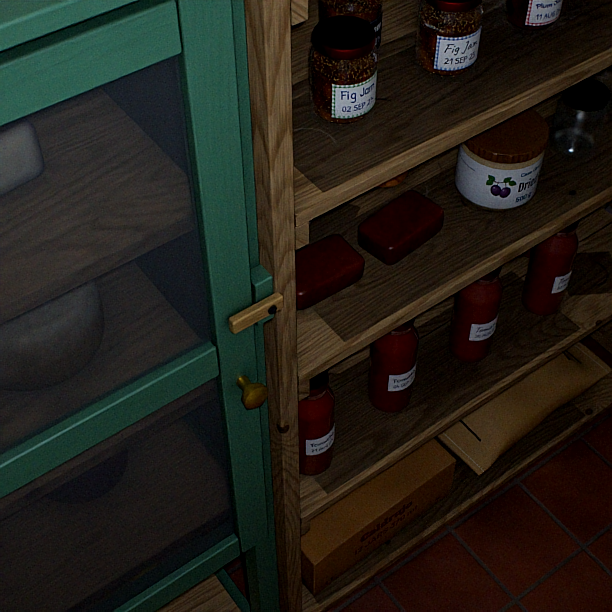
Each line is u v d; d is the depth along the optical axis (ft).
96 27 2.136
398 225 4.517
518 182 4.629
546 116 5.267
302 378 4.128
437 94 3.870
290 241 3.480
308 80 3.932
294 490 4.731
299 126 3.738
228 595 5.489
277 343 3.852
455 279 4.473
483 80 3.931
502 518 6.917
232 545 4.081
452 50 3.782
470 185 4.719
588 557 6.718
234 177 2.694
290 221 3.409
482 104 3.827
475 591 6.555
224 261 2.893
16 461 2.874
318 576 5.869
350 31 3.529
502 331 5.819
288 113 3.064
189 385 3.175
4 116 2.123
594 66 4.019
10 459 2.864
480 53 4.055
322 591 6.067
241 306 3.083
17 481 2.935
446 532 6.845
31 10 1.987
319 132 3.713
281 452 4.433
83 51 2.144
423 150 3.648
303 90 3.888
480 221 4.726
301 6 2.829
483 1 4.317
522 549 6.758
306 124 3.746
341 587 6.085
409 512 6.218
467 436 6.580
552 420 6.914
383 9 4.276
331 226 4.705
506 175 4.584
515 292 6.026
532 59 4.026
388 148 3.650
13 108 2.124
